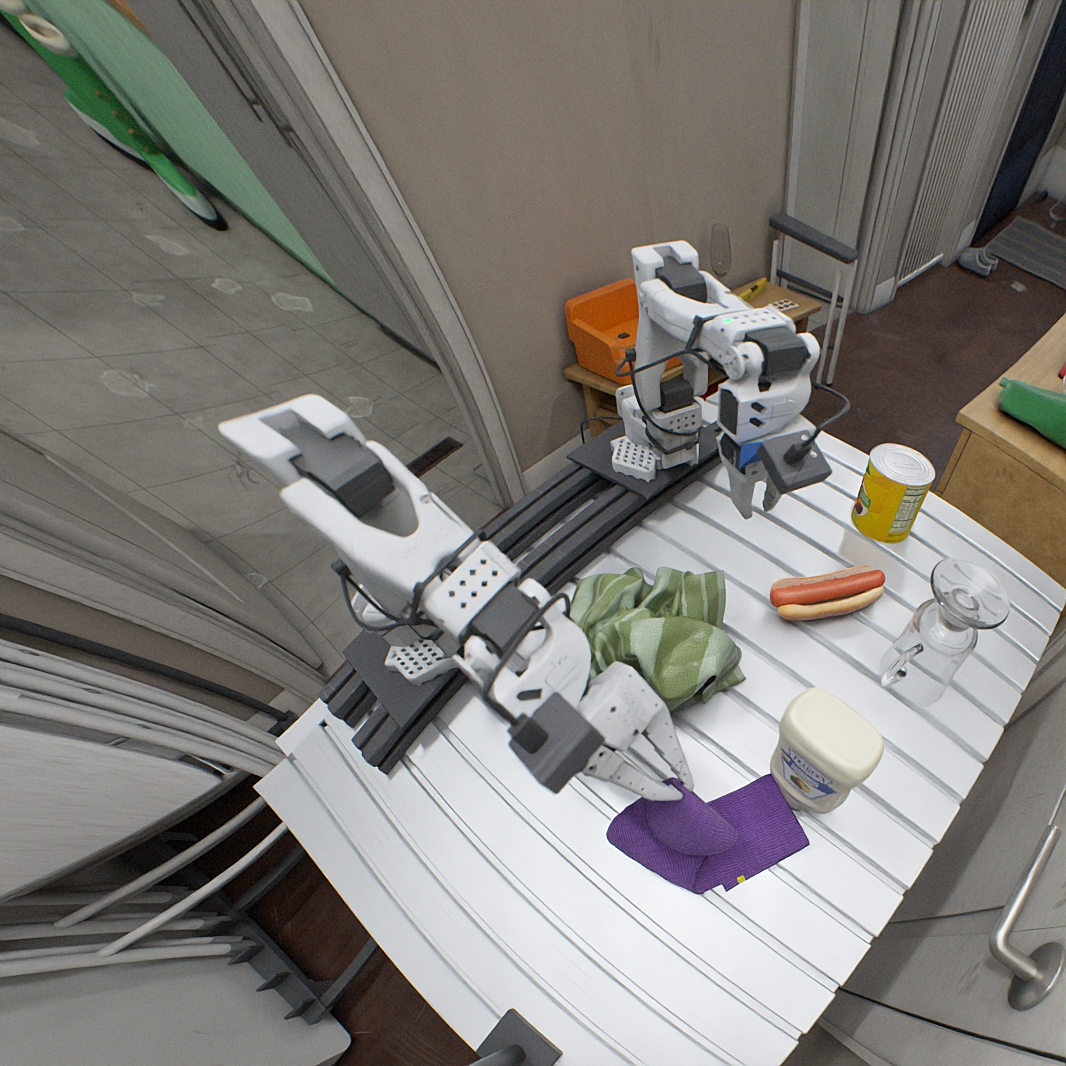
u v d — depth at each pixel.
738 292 1.585
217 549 1.476
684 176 1.226
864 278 2.266
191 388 1.709
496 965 0.395
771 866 0.448
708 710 0.490
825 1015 0.773
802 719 0.338
